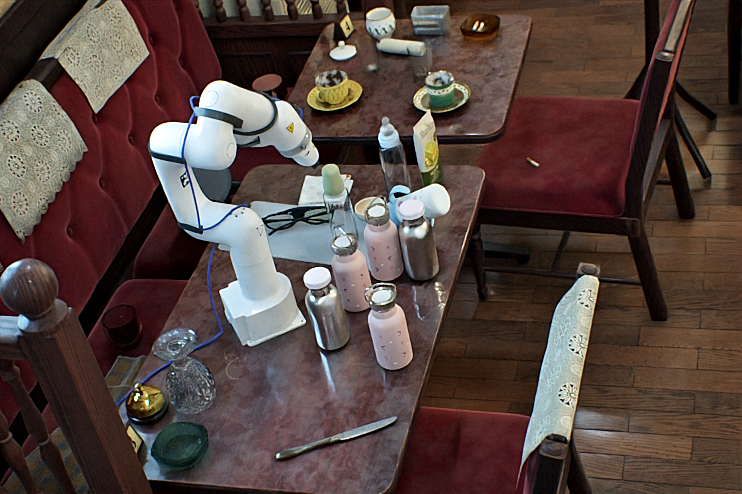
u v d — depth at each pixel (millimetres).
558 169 3222
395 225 2586
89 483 2156
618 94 4176
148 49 3402
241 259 2458
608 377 3185
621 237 3602
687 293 3373
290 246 2782
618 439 3021
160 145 2326
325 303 2411
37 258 2884
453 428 2584
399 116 3121
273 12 3702
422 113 3112
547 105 3460
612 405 3109
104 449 2081
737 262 3434
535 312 3421
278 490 2233
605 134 3300
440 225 2746
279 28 3700
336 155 3535
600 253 3564
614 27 4513
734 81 3954
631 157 3003
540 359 3277
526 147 3327
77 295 3012
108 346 2969
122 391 2800
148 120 3365
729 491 2849
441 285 2588
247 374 2483
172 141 2312
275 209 2903
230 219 2422
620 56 4356
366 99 3211
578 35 4517
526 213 3225
